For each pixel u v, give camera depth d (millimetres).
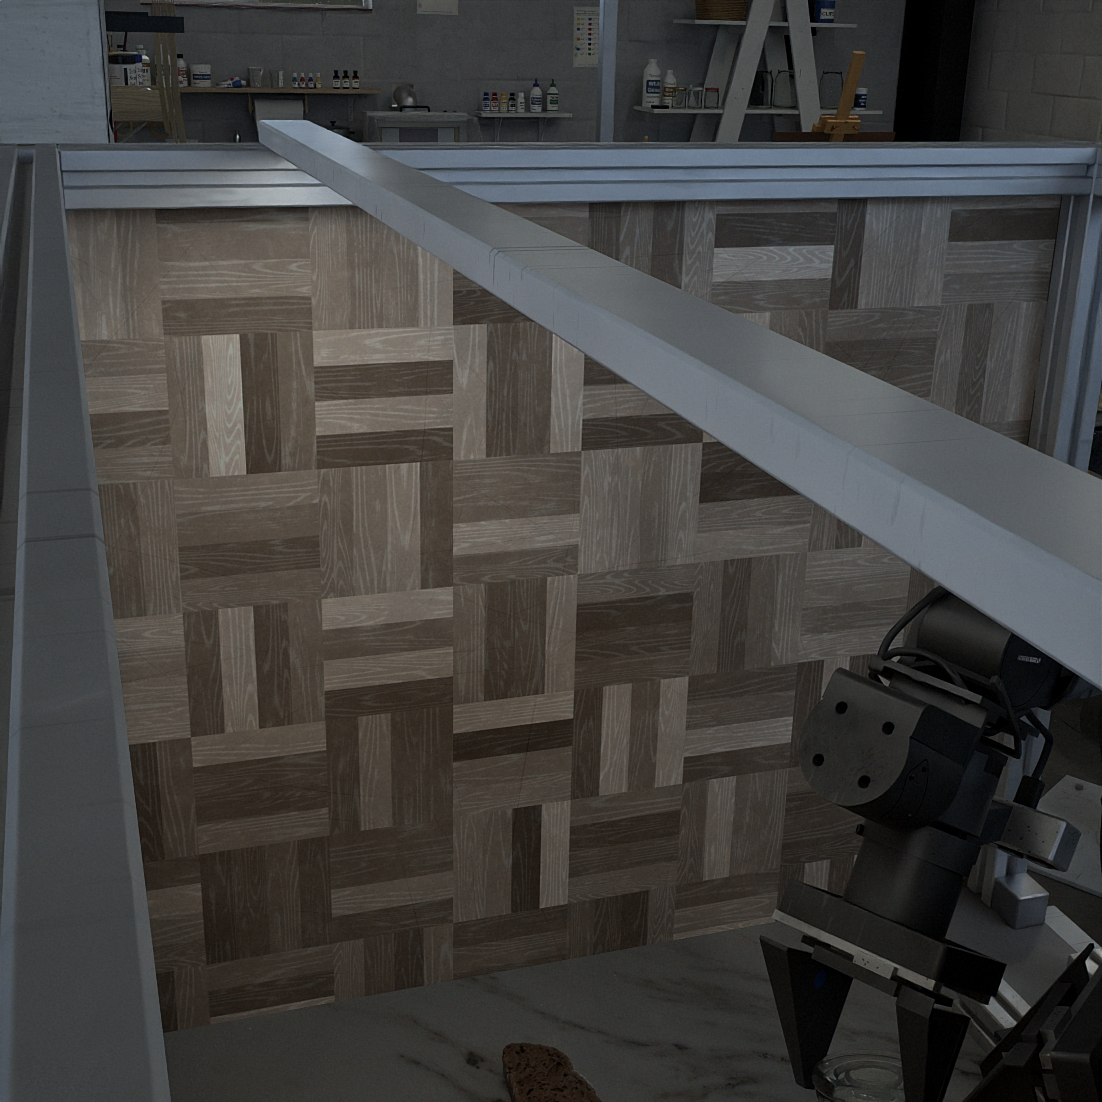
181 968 1243
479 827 1291
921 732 704
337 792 1235
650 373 372
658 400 369
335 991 1300
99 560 258
